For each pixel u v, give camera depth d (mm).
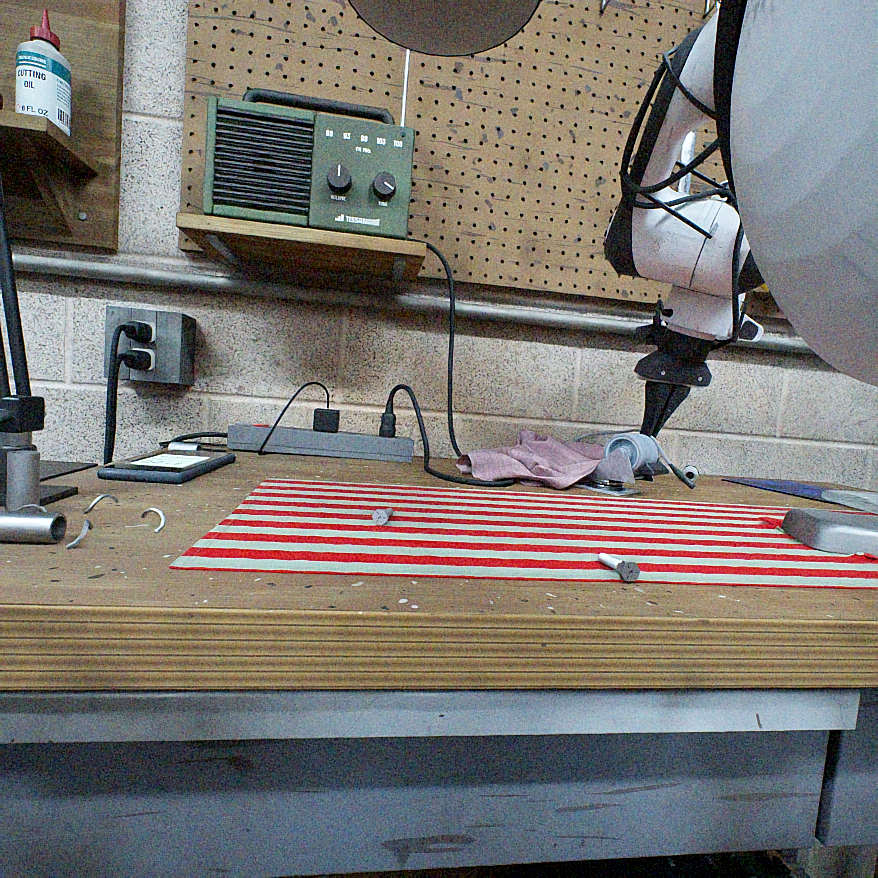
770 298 879
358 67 754
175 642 216
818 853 1026
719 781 301
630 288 842
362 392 819
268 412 802
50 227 720
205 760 257
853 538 395
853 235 53
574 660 242
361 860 274
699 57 403
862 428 954
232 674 220
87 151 718
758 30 60
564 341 859
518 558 319
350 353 812
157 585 235
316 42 743
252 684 222
